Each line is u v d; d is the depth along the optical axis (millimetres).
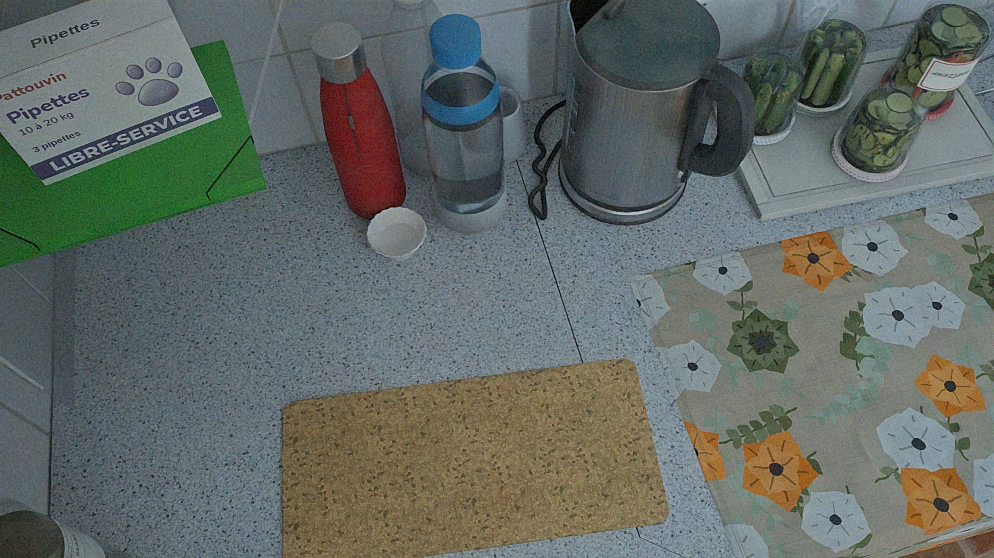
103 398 857
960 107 1013
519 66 990
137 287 922
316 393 856
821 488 798
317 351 880
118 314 905
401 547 774
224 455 825
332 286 919
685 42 777
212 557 776
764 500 793
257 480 812
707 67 771
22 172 668
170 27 602
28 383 816
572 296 908
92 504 802
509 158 988
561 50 984
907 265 919
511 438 825
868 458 812
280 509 797
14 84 577
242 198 980
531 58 984
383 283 920
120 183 662
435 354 876
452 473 808
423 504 793
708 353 870
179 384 863
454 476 807
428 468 811
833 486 798
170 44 613
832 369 859
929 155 977
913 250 929
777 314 892
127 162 672
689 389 851
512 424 832
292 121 975
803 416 834
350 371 867
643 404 840
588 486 800
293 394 856
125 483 812
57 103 607
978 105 1014
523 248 939
